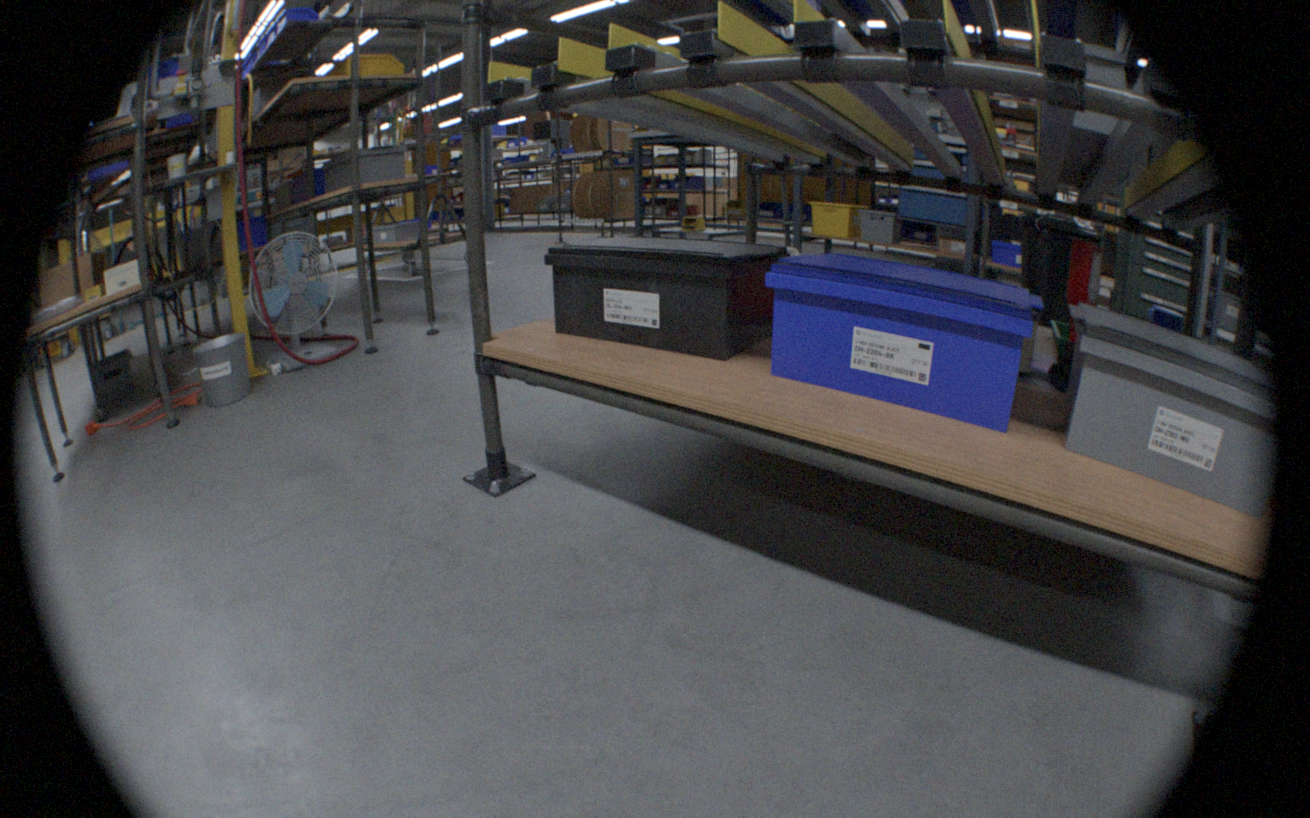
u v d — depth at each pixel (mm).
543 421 1159
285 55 1381
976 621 581
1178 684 395
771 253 720
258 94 1459
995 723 439
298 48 1356
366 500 868
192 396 1334
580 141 4536
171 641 511
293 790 374
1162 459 387
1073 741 388
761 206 5403
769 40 510
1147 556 341
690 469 962
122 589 577
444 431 1122
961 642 554
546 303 2297
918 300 517
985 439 494
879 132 852
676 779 433
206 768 363
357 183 1496
